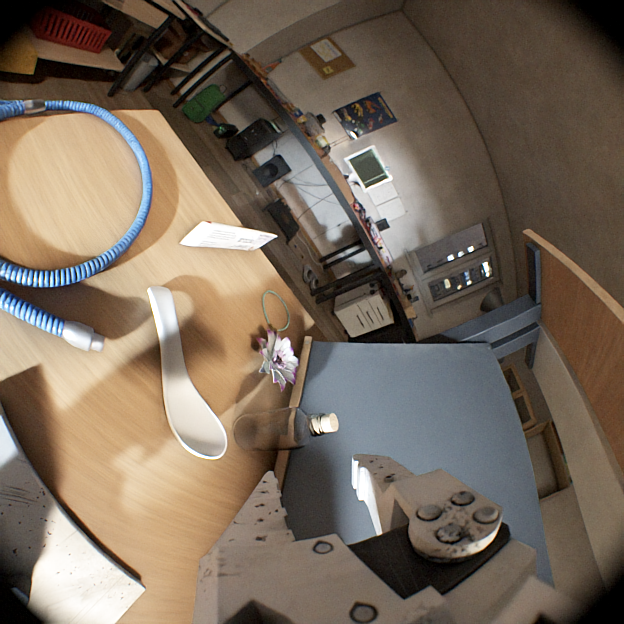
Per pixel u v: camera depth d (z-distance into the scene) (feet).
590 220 2.449
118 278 0.519
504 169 5.535
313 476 0.721
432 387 0.974
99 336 0.396
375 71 5.019
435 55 3.973
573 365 0.663
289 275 6.992
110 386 0.411
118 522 0.247
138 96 3.092
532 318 1.019
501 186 6.453
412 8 2.530
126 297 0.531
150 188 0.644
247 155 6.833
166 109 4.036
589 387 0.509
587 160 1.724
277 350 0.964
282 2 2.478
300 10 2.694
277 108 4.468
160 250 0.684
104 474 0.292
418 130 6.199
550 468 3.734
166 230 0.727
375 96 5.686
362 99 5.847
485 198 7.078
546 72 1.269
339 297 8.960
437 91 4.995
